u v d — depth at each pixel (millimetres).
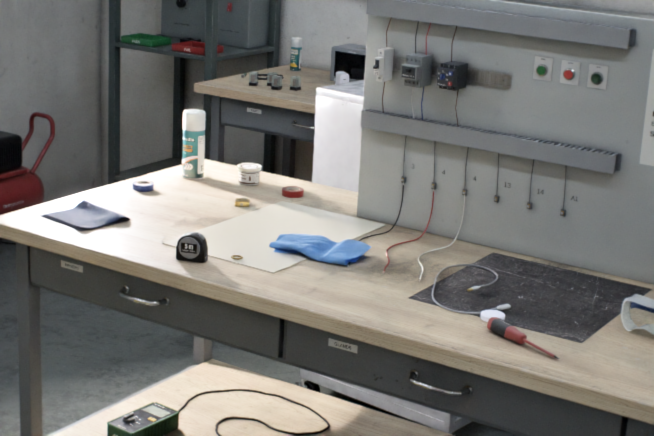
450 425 3985
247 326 2911
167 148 6436
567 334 2669
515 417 2572
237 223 3315
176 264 2982
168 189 3609
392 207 3370
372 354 2735
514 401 2566
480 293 2890
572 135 3047
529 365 2499
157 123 6438
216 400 3763
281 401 3780
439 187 3279
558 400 2510
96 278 3148
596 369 2496
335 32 5742
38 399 3412
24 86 6140
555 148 3033
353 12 5668
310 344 2822
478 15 3070
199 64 6210
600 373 2477
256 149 6128
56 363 4572
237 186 3678
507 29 3036
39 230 3180
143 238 3161
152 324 4986
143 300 3017
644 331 2710
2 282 5358
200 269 2956
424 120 3243
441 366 2645
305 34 5833
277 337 2870
